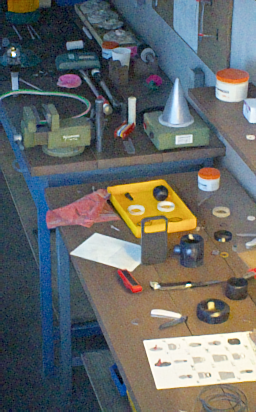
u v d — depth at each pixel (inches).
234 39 145.28
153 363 110.88
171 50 174.30
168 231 134.97
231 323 117.45
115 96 169.73
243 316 118.67
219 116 130.17
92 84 171.05
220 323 117.23
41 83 174.48
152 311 118.56
